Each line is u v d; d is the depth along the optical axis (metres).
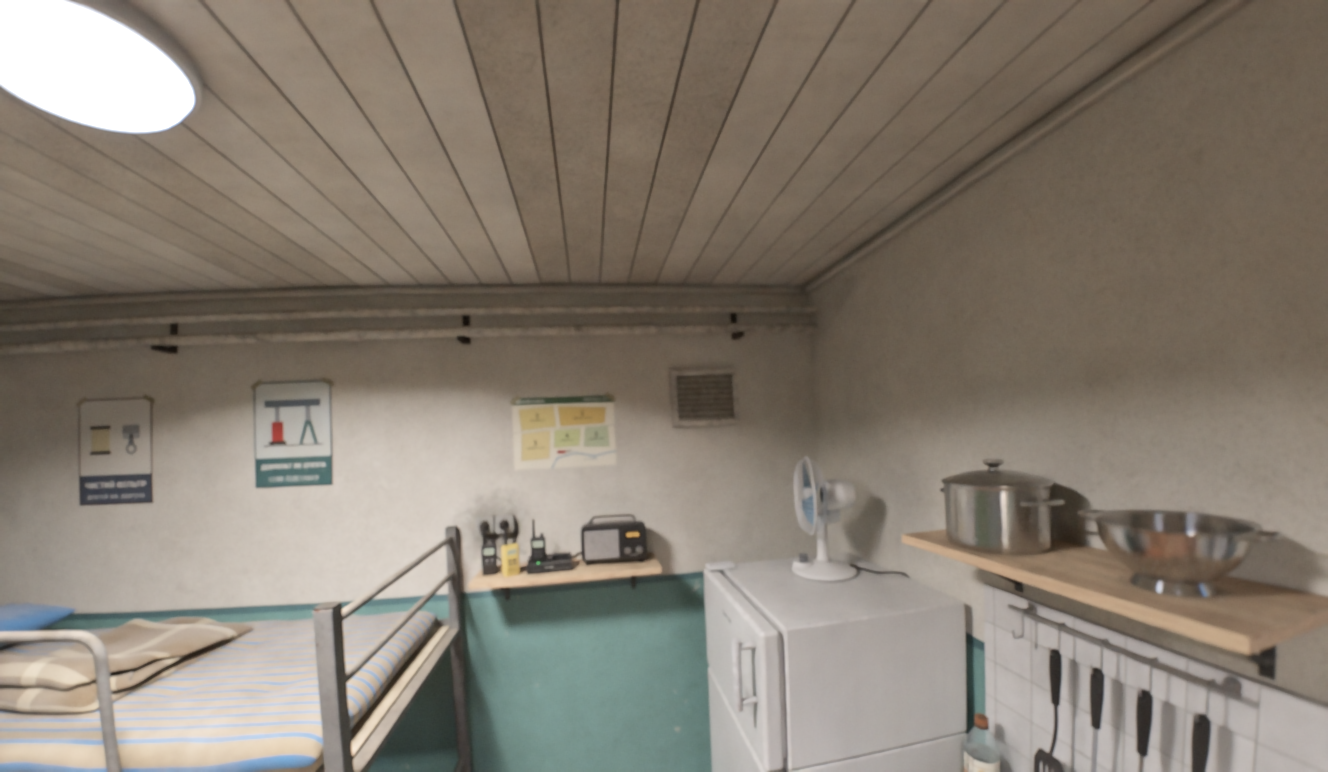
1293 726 0.511
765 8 0.618
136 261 1.275
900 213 1.272
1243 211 0.572
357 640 1.336
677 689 1.803
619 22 0.634
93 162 0.813
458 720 1.621
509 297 1.767
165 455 1.553
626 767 1.758
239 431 1.598
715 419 1.851
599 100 0.794
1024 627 0.967
